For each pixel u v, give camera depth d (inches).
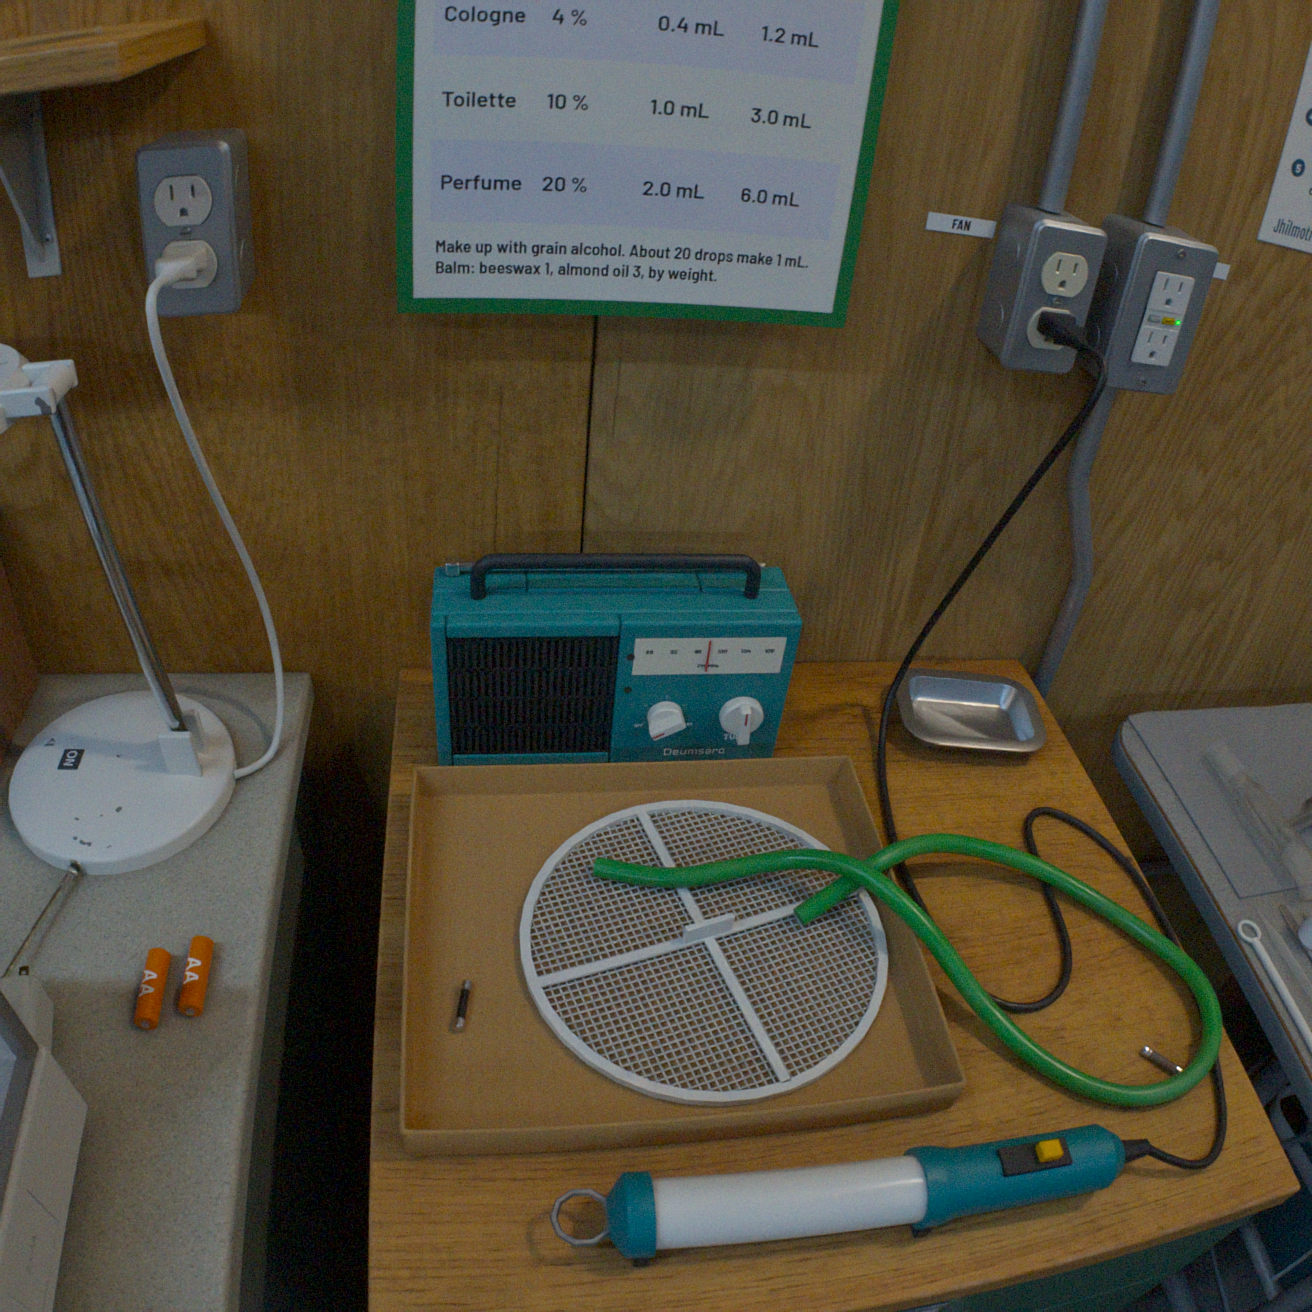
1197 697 36.84
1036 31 21.07
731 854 25.63
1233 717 33.71
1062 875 25.29
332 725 31.95
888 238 24.29
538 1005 21.56
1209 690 36.70
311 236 22.39
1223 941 26.25
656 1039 21.20
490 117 20.32
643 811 26.42
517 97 20.12
